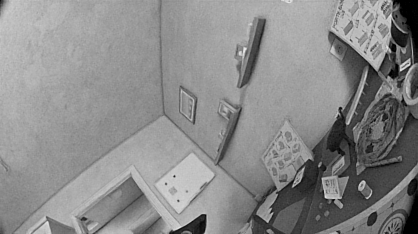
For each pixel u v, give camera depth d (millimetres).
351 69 458
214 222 1366
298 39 628
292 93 806
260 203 1293
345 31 365
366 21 234
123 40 1164
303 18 546
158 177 1619
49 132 903
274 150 1025
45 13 449
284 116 919
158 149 1856
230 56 1015
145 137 1944
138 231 4320
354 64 433
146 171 1642
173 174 1661
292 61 717
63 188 1225
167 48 1474
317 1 437
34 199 829
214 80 1238
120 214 2656
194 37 1155
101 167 1554
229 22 878
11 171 506
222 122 1412
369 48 269
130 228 2505
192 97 1529
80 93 1066
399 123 107
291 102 837
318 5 446
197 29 1091
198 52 1209
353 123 400
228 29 912
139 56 1410
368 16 212
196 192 1557
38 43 518
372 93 289
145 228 4729
